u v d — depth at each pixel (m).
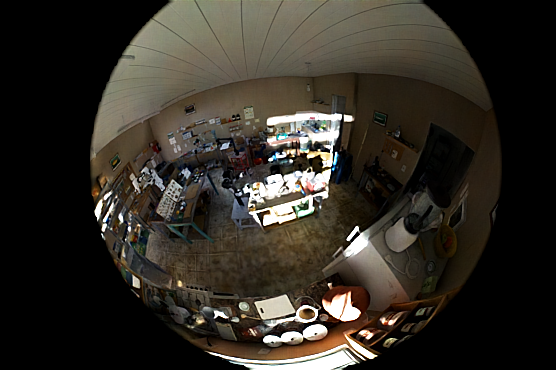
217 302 0.421
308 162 3.915
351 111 2.490
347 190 2.820
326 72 2.455
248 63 1.316
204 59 0.668
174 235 1.353
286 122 4.131
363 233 0.508
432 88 0.690
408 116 1.315
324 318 0.316
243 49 0.772
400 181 1.741
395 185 1.715
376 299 0.312
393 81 1.314
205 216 1.928
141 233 0.852
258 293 1.042
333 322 0.339
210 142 3.466
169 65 0.374
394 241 0.366
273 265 1.479
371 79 1.737
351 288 0.392
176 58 0.355
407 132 1.425
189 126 2.766
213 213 2.252
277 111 3.808
